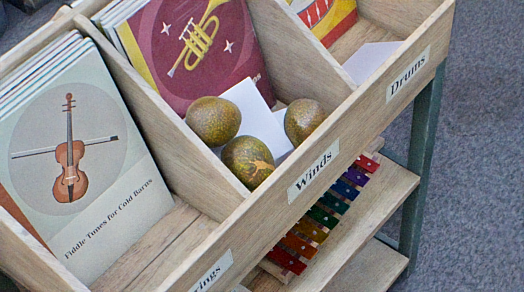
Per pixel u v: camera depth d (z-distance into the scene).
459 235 2.181
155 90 1.167
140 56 1.120
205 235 1.261
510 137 2.356
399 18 1.451
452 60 2.510
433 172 2.288
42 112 1.024
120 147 1.150
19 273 1.175
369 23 1.505
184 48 1.179
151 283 1.216
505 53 2.529
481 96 2.436
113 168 1.155
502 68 2.496
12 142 1.007
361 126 1.308
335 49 1.469
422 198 1.823
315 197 1.310
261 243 1.231
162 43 1.142
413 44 1.304
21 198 1.052
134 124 1.153
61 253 1.142
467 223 2.201
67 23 1.060
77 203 1.129
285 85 1.353
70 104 1.053
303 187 1.247
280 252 1.586
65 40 1.054
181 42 1.170
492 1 2.648
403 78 1.346
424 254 2.149
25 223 1.072
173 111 1.105
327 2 1.410
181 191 1.270
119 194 1.185
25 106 1.002
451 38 2.559
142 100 1.113
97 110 1.092
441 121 2.383
